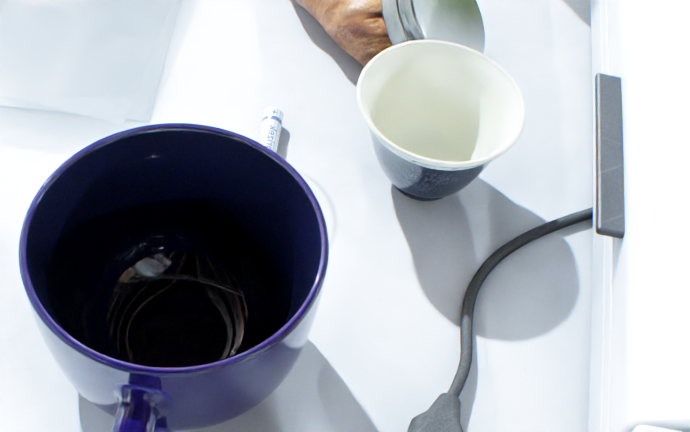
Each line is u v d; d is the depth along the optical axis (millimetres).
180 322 486
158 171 458
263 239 472
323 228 419
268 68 570
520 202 535
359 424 475
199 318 487
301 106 559
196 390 401
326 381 485
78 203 446
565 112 565
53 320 397
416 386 485
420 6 527
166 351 479
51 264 440
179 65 570
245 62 572
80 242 462
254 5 593
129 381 396
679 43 494
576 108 567
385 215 528
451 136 534
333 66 573
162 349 479
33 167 535
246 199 461
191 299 491
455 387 473
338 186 535
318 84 566
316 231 422
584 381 489
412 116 532
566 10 603
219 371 392
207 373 391
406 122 533
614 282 466
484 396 484
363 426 475
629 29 510
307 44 580
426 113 532
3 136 544
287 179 435
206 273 494
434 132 537
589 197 539
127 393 400
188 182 465
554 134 557
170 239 490
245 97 560
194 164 455
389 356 492
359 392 483
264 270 481
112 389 408
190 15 588
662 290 434
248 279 487
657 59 494
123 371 390
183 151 449
